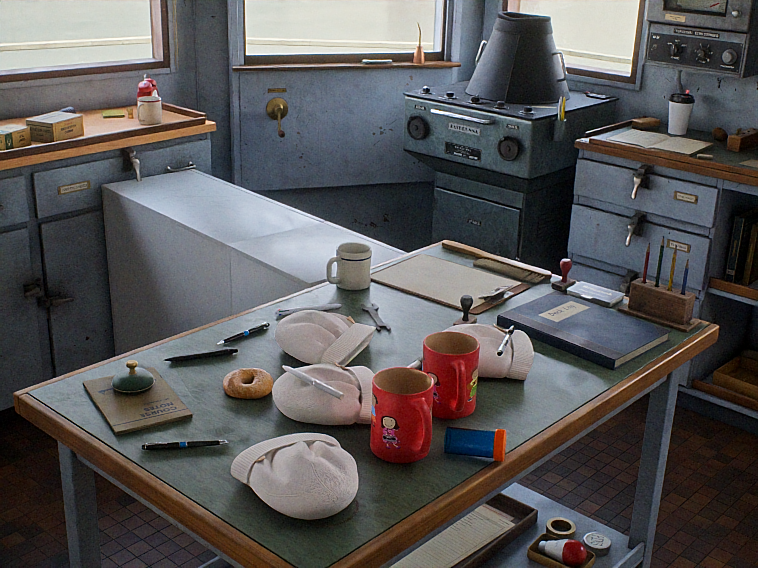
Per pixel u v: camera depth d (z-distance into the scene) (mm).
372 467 1539
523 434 1647
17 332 3208
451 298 2180
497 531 2324
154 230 3066
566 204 3939
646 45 3582
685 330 2055
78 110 3694
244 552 1352
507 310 2138
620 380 1843
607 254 3539
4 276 3120
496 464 1559
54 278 3256
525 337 1892
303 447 1440
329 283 2256
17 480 3008
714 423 3465
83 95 3689
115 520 2834
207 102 4015
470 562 2175
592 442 3319
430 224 4509
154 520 2839
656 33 3545
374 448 1566
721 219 3270
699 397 3455
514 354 1825
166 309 3124
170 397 1718
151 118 3492
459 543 2277
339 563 1318
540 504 2452
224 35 3939
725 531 2871
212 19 3903
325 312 1929
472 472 1534
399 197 4415
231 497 1452
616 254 3514
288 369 1672
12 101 3528
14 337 3205
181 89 3939
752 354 3671
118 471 1539
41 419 1679
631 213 3452
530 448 1611
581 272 3633
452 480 1511
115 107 3770
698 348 2042
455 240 3973
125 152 3325
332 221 4363
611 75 3882
